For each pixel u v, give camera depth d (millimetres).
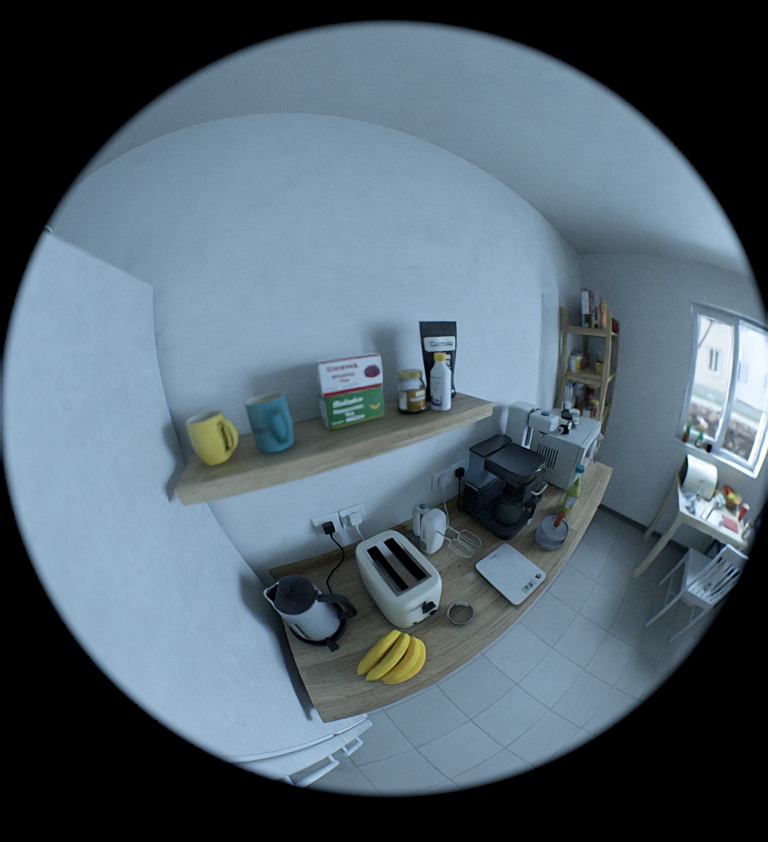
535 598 425
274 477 335
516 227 735
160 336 308
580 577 936
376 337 574
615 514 1289
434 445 779
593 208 527
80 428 76
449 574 600
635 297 890
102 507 87
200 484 271
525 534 691
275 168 293
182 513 285
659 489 866
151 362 271
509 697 325
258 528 536
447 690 486
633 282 853
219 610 229
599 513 1430
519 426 824
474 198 588
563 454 848
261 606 421
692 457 539
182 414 378
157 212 179
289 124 224
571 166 313
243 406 455
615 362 1213
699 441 505
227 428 349
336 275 478
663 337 753
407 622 405
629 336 1060
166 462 285
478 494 782
